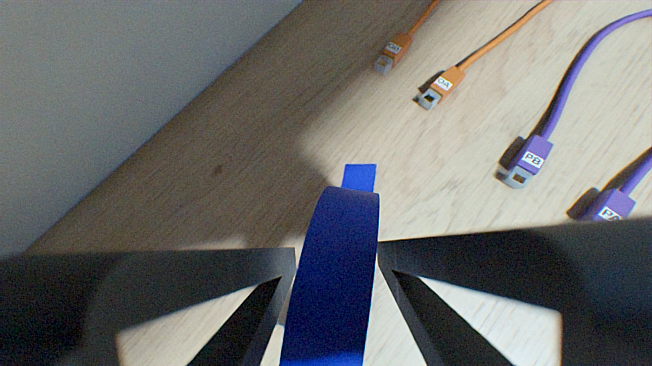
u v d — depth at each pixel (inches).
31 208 7.37
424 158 7.15
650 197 6.11
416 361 5.75
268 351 6.21
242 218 7.33
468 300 5.97
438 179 6.92
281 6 9.19
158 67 7.43
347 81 8.27
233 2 7.81
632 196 6.17
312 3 9.53
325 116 7.98
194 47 7.83
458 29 8.30
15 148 6.20
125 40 6.43
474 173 6.84
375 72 8.23
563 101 6.87
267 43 9.23
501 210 6.47
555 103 7.04
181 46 7.52
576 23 7.79
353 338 2.71
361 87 8.13
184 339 6.55
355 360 2.68
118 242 7.63
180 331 6.62
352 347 2.69
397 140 7.42
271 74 8.77
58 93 6.13
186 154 8.25
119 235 7.69
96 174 8.15
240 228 7.25
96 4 5.61
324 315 2.80
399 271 2.87
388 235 6.65
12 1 4.76
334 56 8.64
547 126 6.67
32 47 5.32
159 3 6.45
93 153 7.65
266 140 8.01
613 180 6.33
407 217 6.72
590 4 7.93
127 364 6.55
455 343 2.14
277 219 7.18
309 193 7.29
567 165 6.58
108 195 8.17
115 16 5.98
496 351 2.05
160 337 6.64
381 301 6.21
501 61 7.74
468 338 2.18
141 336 6.71
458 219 6.54
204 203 7.64
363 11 9.08
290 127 8.03
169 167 8.19
